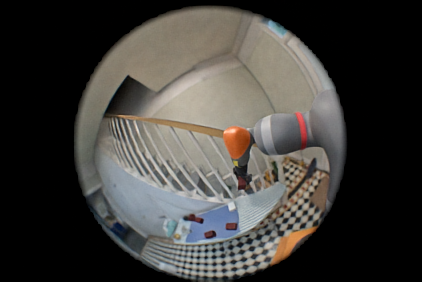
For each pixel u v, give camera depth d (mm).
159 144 1511
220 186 1019
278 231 415
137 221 911
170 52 626
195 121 1452
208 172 1593
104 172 709
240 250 444
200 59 1074
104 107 485
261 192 558
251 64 1070
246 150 365
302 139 133
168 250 595
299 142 142
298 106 748
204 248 653
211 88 1360
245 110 1420
